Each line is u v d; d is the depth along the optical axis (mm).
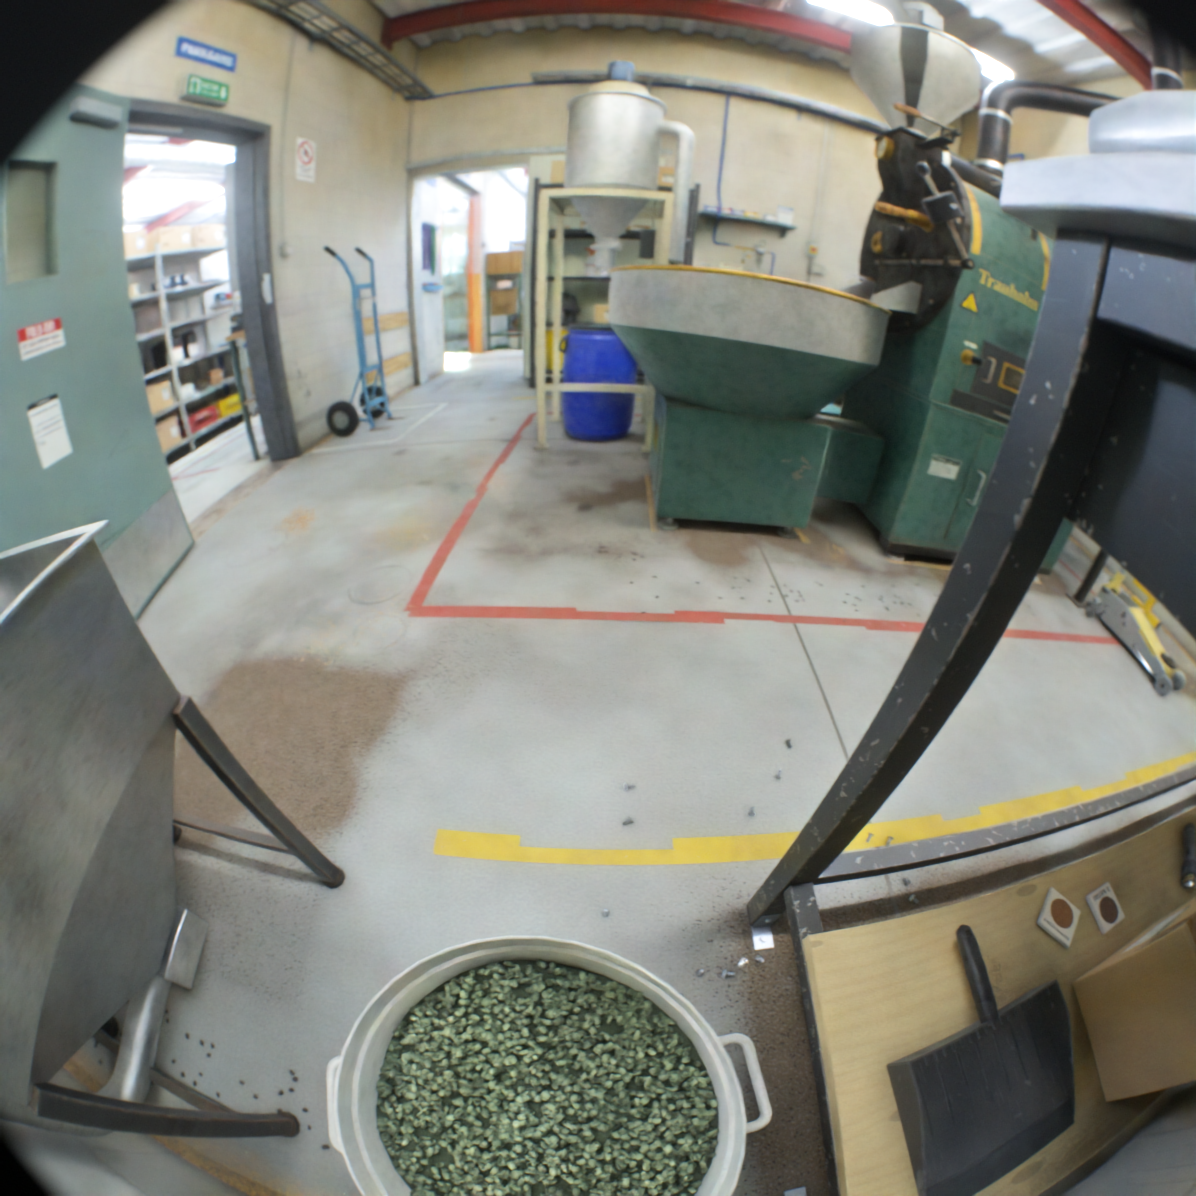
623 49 1724
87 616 217
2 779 114
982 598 246
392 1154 213
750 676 1103
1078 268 120
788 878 535
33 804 142
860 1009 395
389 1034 303
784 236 2911
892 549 1598
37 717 158
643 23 1495
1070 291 132
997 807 838
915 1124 266
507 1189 210
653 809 827
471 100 1949
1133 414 142
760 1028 542
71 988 126
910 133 746
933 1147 253
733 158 2518
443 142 2205
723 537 1612
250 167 972
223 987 441
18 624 140
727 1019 554
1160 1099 201
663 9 1185
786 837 794
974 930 453
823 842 455
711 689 1063
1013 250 835
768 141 2378
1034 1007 355
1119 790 853
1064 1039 297
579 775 869
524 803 812
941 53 433
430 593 1259
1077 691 1150
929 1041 354
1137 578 158
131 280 1507
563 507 1706
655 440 1635
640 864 744
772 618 1279
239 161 921
